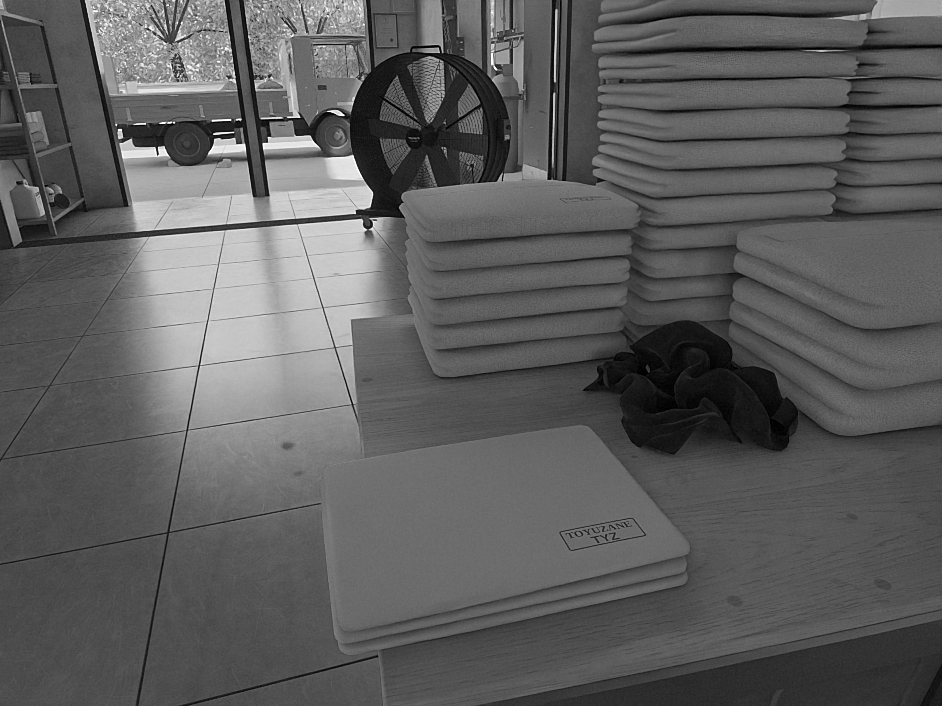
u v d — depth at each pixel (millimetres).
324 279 4041
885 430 637
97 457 2164
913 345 589
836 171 868
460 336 771
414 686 389
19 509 1901
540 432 605
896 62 754
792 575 468
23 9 5785
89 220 5994
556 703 404
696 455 619
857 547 494
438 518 488
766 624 427
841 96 759
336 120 10144
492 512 494
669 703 426
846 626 435
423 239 733
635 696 416
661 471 596
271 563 1673
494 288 754
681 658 413
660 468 600
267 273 4196
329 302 3623
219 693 1315
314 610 1521
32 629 1476
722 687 431
